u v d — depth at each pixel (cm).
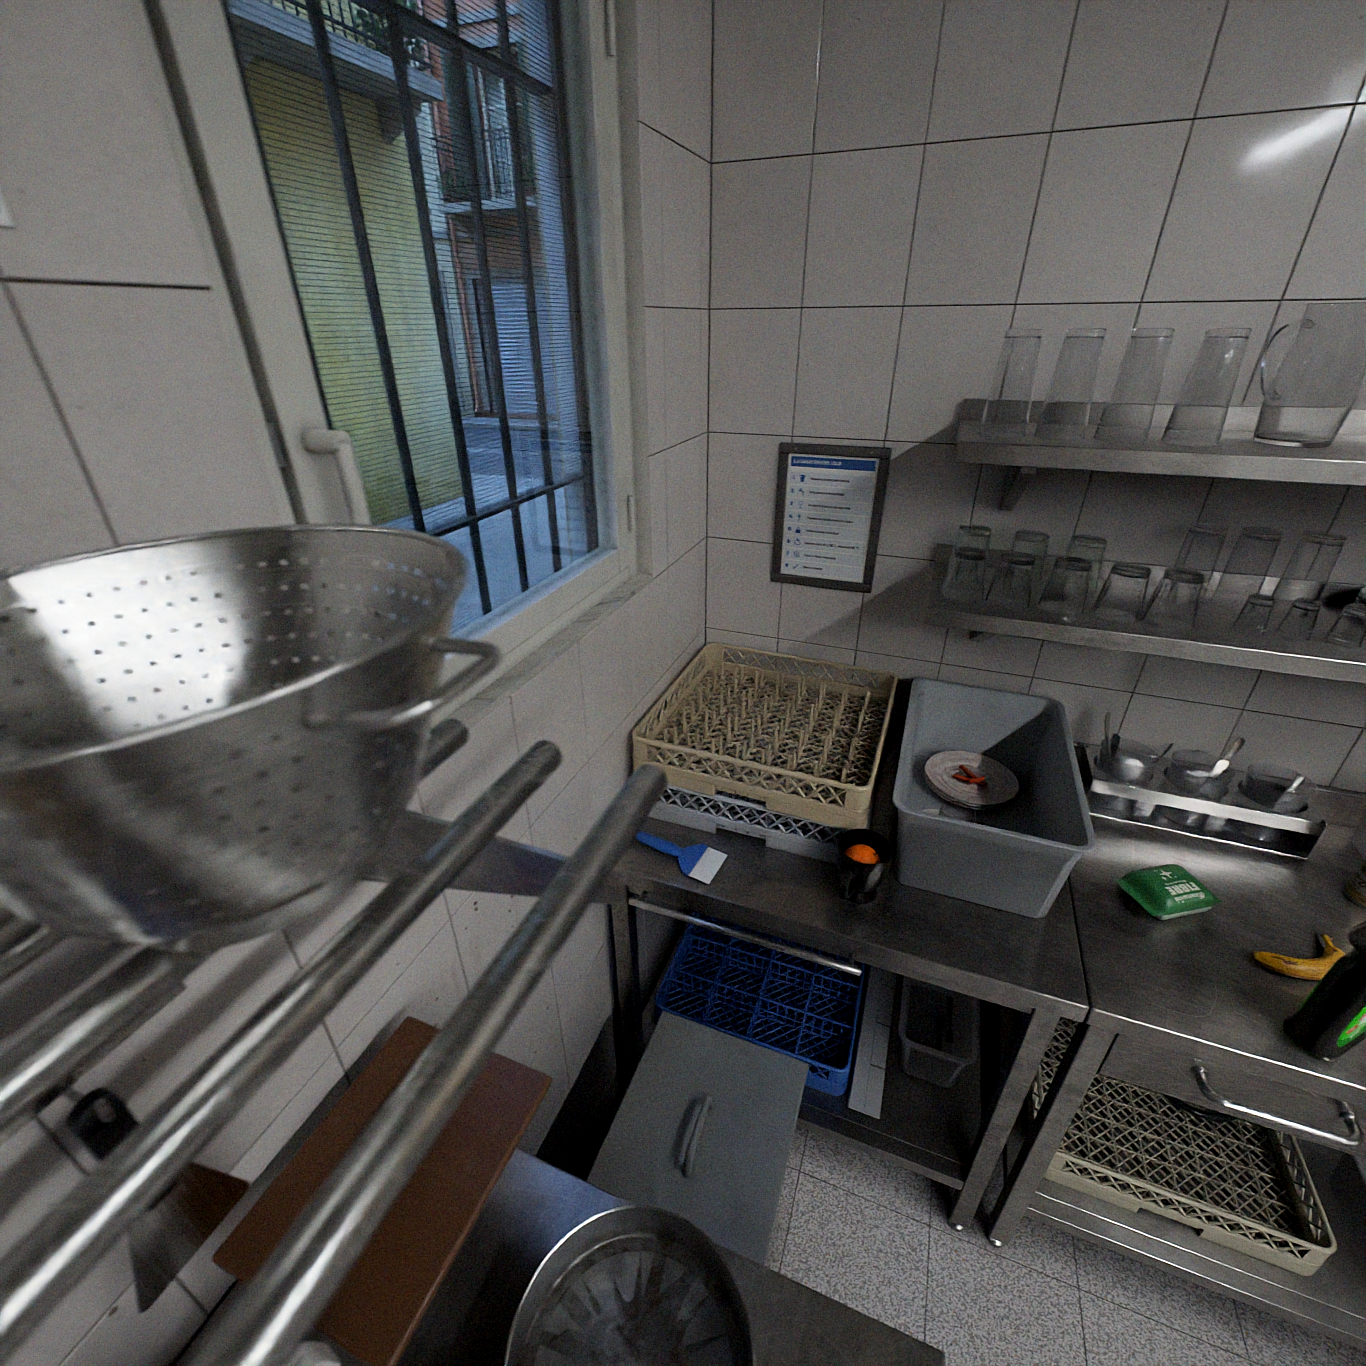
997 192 116.3
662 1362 68.0
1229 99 101.4
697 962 186.6
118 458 45.7
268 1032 28.4
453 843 38.6
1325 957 108.0
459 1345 69.7
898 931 116.6
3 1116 26.4
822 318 135.1
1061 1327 134.7
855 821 124.1
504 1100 71.4
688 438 143.9
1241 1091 103.9
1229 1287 124.9
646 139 105.2
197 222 50.8
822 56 116.7
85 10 40.1
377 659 26.0
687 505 150.3
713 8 119.4
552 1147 140.7
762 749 145.3
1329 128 99.1
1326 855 132.2
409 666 28.6
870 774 137.5
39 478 41.9
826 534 154.5
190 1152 25.2
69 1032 28.6
